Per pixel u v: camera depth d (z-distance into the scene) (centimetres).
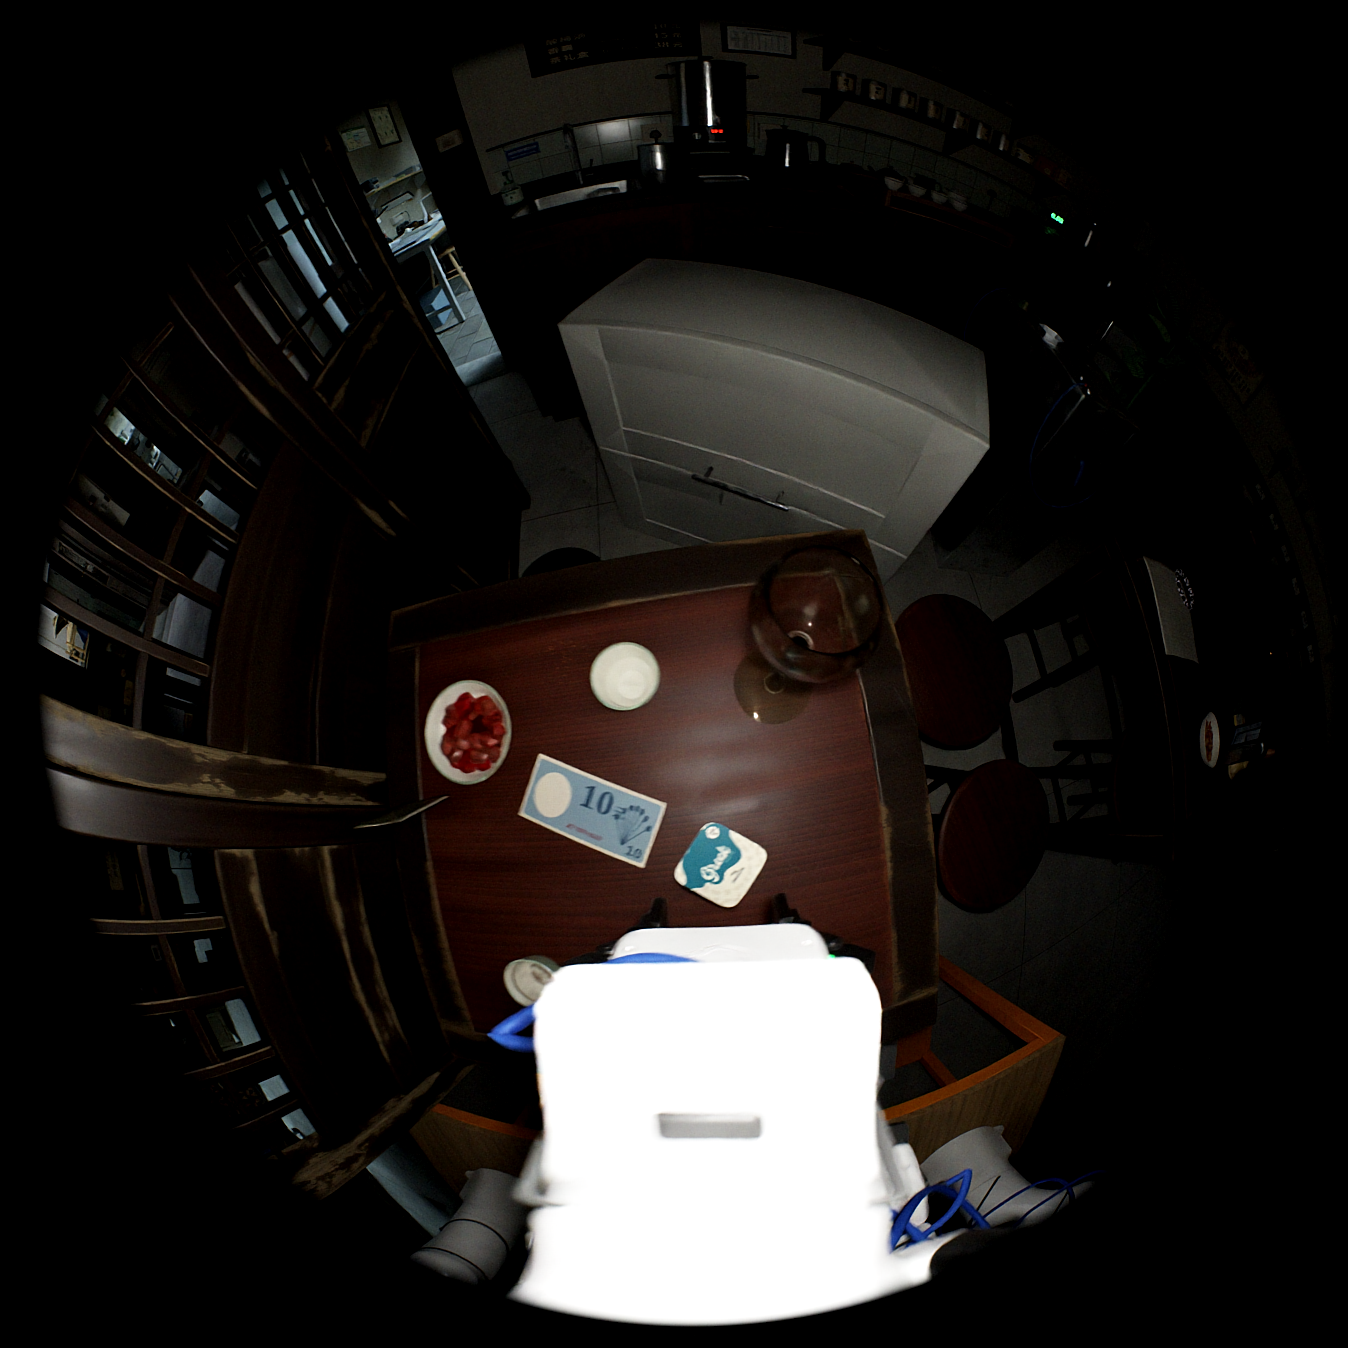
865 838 39.3
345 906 35.8
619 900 38.9
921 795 39.8
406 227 130.9
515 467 142.0
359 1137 12.7
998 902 59.0
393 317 49.5
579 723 43.6
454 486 86.2
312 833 34.0
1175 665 40.3
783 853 39.4
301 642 39.5
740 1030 5.5
